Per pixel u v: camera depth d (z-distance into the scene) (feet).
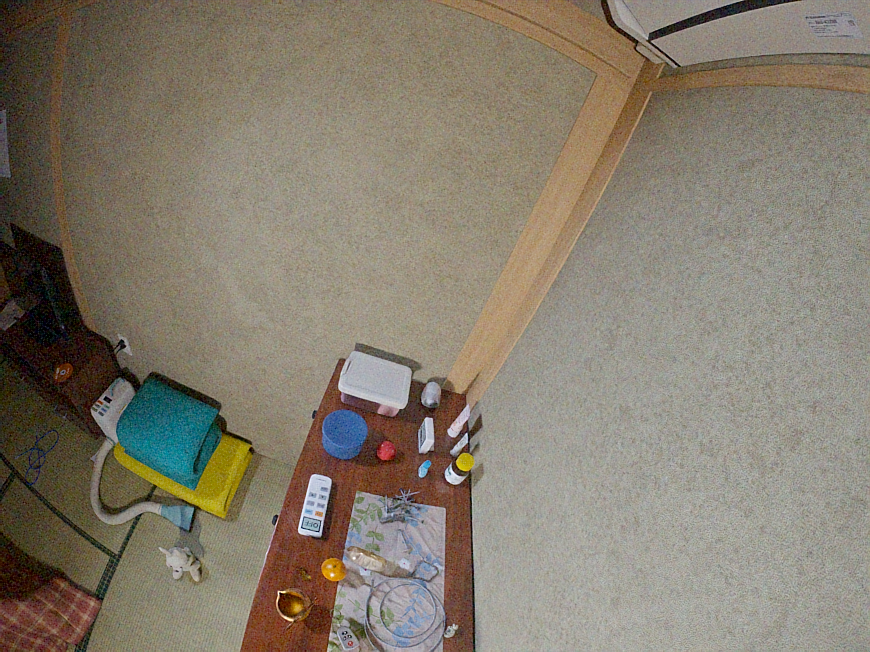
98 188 1.966
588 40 1.499
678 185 1.217
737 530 0.544
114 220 2.219
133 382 3.847
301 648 1.068
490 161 2.146
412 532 2.019
